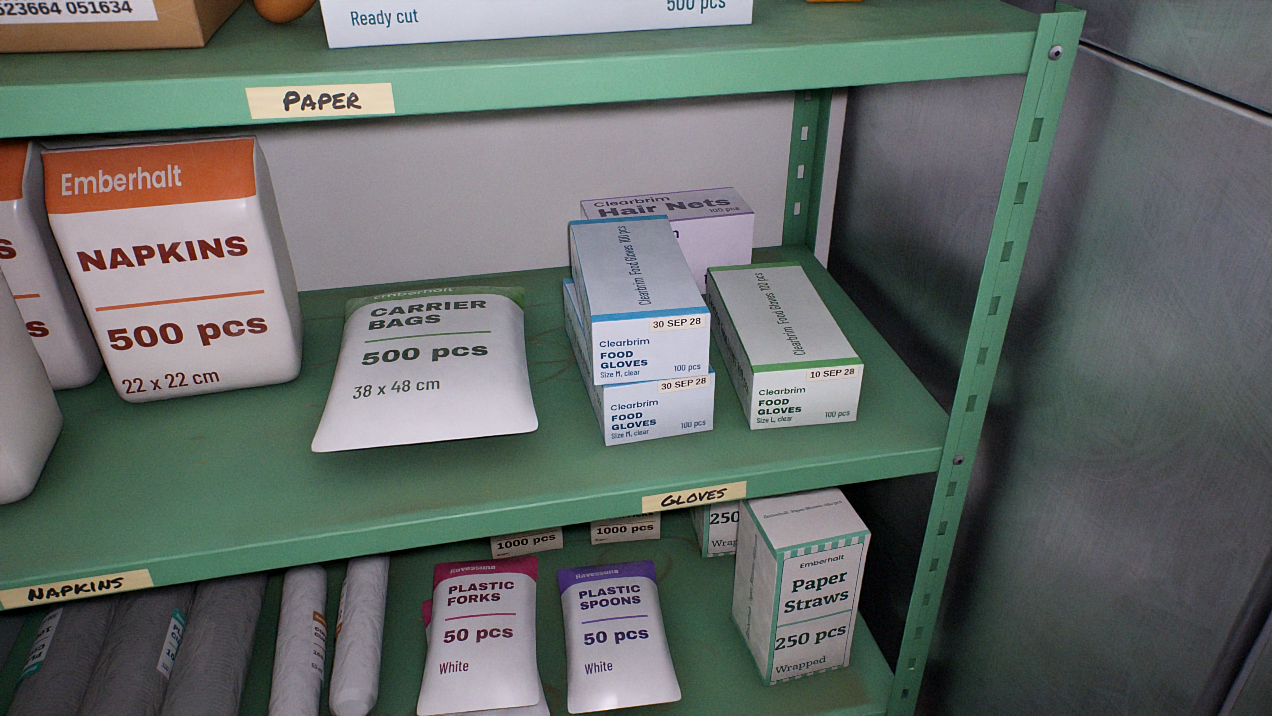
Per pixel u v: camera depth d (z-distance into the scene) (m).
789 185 1.169
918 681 1.026
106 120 0.552
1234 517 0.600
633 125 1.099
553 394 0.918
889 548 1.130
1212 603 0.627
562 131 1.085
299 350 0.944
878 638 1.197
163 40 0.601
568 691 1.038
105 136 0.985
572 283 0.981
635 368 0.813
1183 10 0.594
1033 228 0.771
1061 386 0.758
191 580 0.745
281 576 1.226
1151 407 0.660
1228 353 0.589
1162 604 0.674
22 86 0.535
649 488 0.798
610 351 0.799
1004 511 0.865
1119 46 0.652
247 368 0.909
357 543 0.761
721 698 1.062
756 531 1.015
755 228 1.208
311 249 1.097
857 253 1.123
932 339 0.962
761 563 1.015
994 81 0.803
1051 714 0.830
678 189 1.155
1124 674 0.725
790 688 1.074
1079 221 0.713
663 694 1.032
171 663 1.054
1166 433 0.649
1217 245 0.587
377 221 1.095
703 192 1.104
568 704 1.025
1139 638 0.703
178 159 0.829
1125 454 0.693
